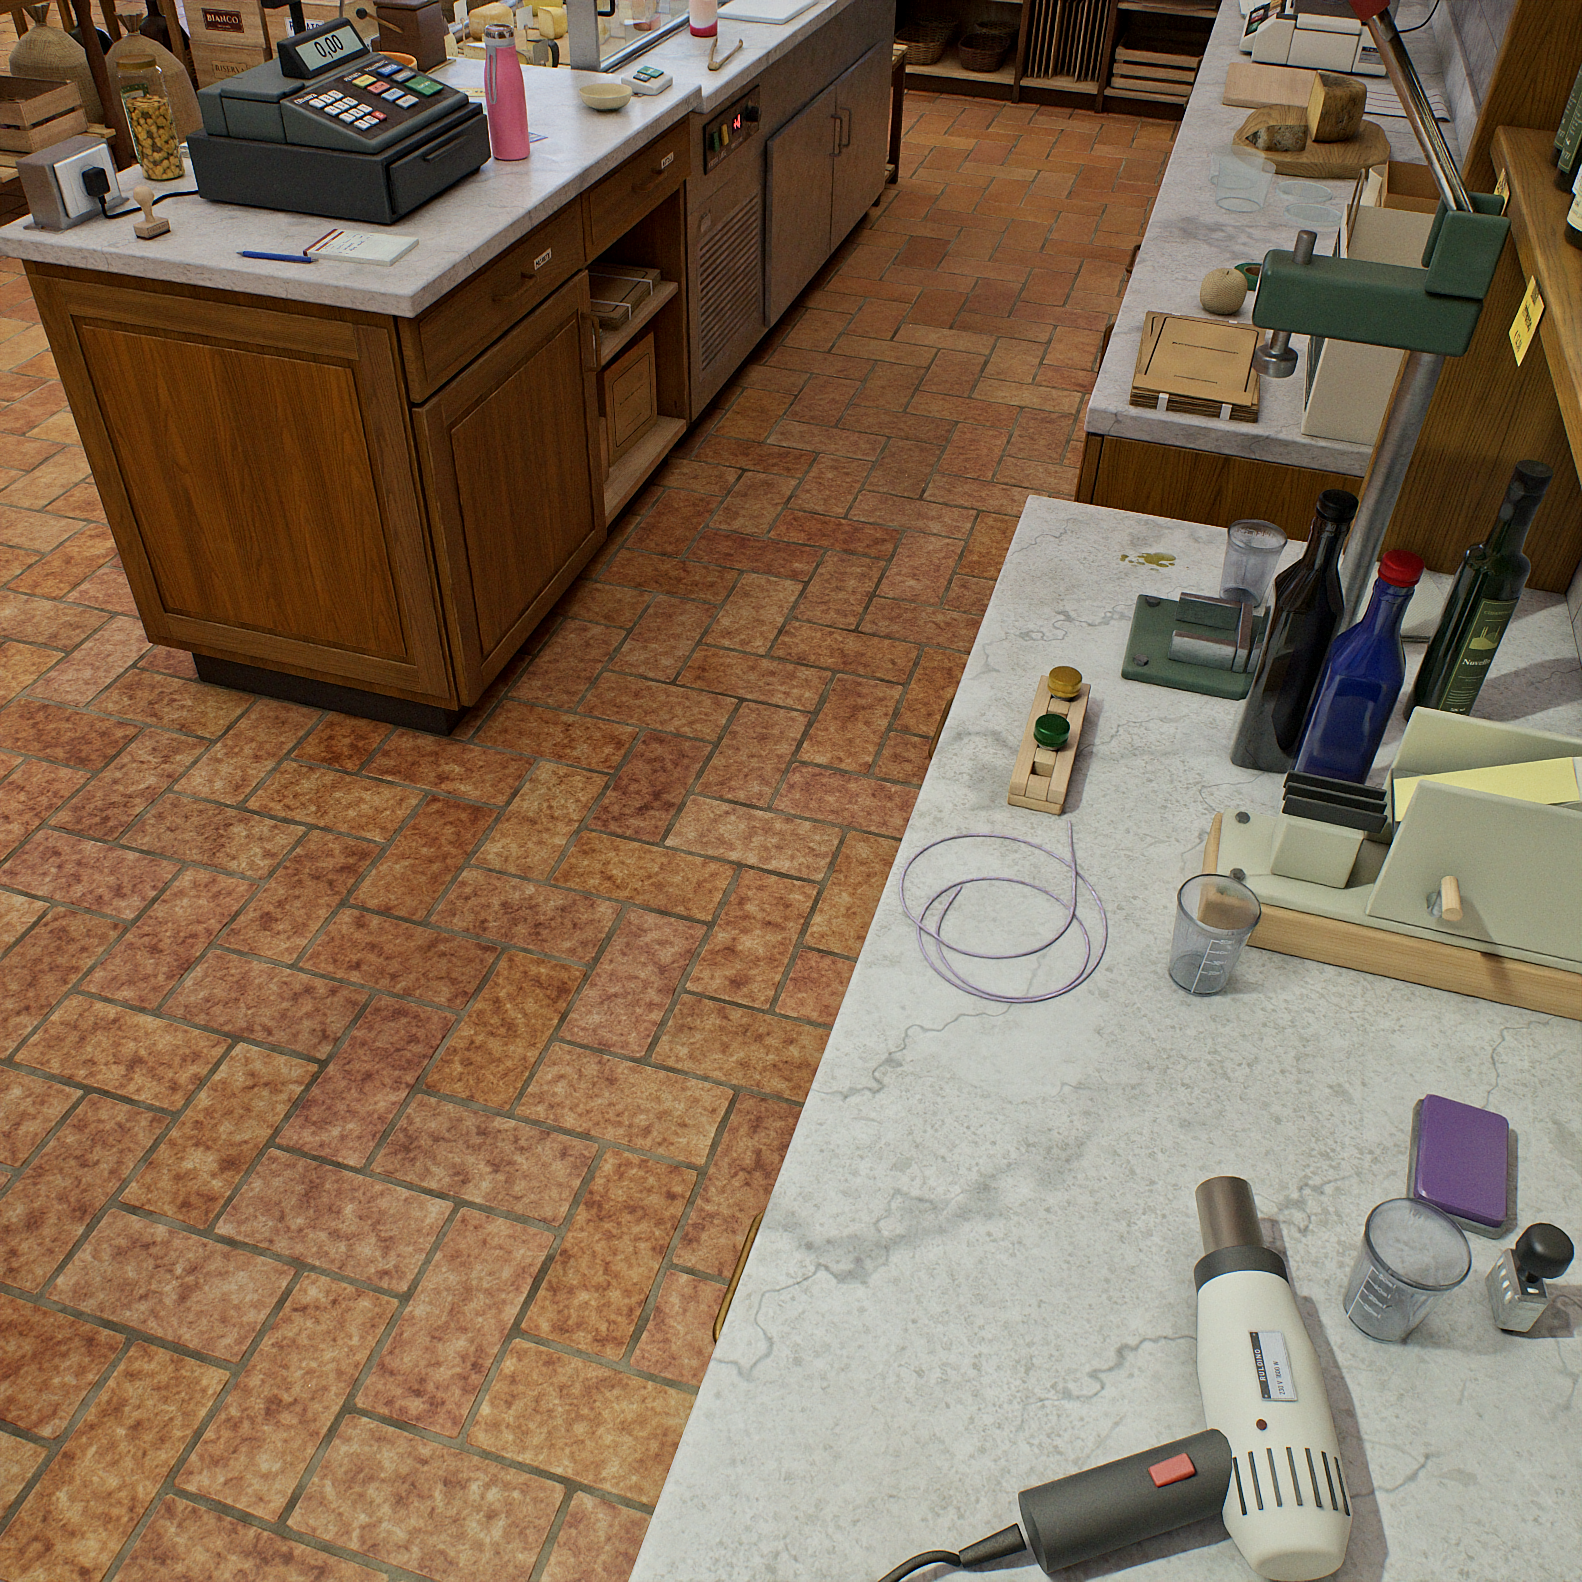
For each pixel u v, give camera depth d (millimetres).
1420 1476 819
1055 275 4697
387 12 2936
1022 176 5497
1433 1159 965
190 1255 1876
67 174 2201
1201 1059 1051
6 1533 1599
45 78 5243
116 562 3175
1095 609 1514
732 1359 862
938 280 4627
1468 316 1147
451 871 2451
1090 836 1237
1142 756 1325
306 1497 1644
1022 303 4499
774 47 3401
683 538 3326
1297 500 1894
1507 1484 816
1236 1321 821
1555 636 1504
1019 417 3875
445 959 2295
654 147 2891
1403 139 2931
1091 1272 915
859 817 2592
